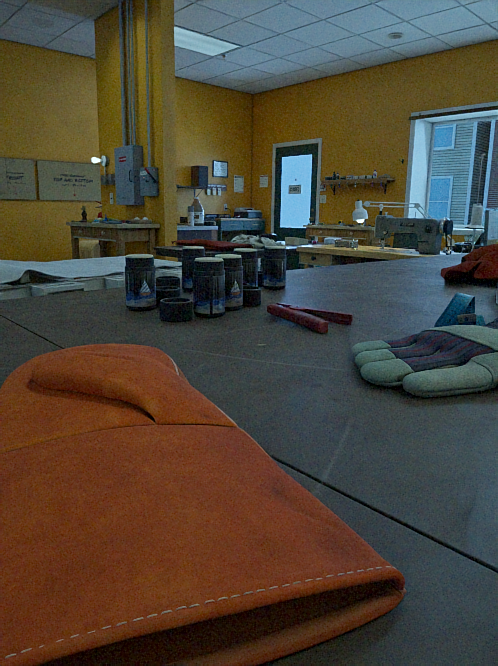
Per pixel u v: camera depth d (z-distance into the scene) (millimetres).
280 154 7960
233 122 8044
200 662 150
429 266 1392
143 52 4435
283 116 7790
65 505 196
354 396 388
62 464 227
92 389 297
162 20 4179
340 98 6956
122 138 4811
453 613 174
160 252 3854
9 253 6044
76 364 321
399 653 158
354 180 6764
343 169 7109
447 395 388
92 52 6058
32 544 176
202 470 228
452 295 888
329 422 339
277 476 235
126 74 4699
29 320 639
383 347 476
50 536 179
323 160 7347
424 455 293
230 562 166
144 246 4912
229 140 8057
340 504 242
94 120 6462
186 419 282
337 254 3557
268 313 704
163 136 4404
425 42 5523
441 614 174
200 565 164
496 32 5121
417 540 215
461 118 6127
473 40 5394
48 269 2816
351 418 346
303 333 589
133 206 4957
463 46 5595
